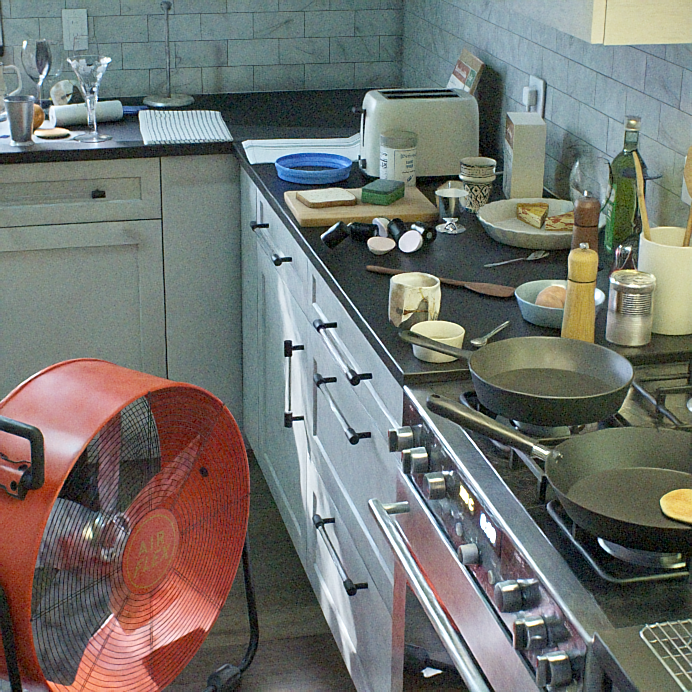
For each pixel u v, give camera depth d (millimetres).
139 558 2716
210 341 3938
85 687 2655
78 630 2764
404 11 4347
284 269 3293
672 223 2726
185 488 3093
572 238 2658
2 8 4082
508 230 2890
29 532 2482
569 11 2254
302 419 3201
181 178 3759
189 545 3085
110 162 3699
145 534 2717
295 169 3464
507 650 1857
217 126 3876
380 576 2624
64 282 3788
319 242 2928
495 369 2194
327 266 2783
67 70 4186
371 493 2674
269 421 3673
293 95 4303
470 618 2002
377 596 2658
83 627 2770
